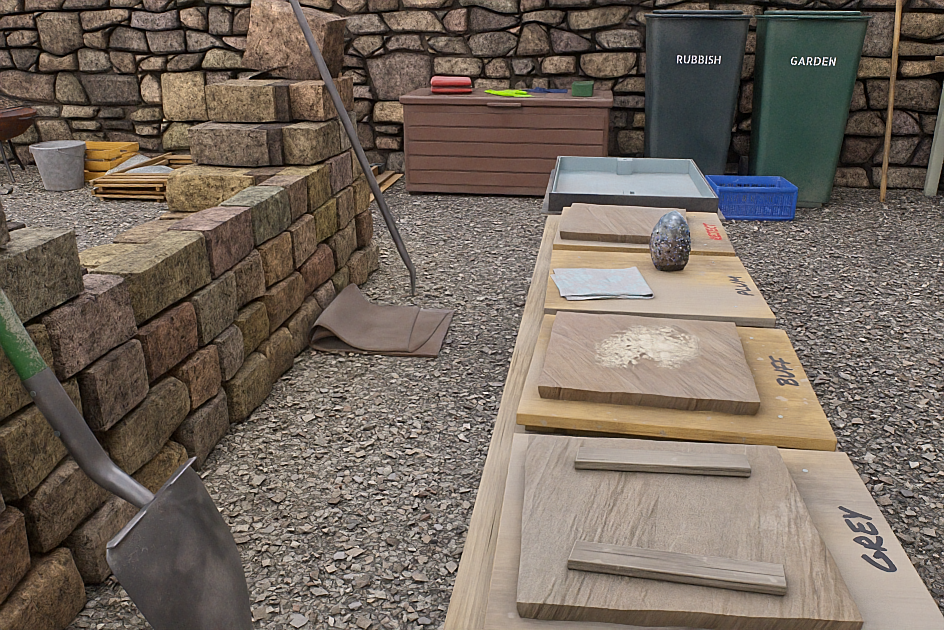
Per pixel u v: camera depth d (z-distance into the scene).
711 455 0.877
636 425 1.016
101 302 1.458
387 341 2.466
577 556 0.714
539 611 0.680
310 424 2.000
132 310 1.555
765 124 4.093
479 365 2.324
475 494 1.710
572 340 1.217
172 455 1.676
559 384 1.071
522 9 4.656
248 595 1.317
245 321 2.027
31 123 4.896
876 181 4.709
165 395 1.646
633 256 1.704
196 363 1.777
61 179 4.577
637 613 0.671
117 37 5.071
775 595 0.683
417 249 3.469
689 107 4.102
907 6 4.404
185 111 5.147
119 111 5.222
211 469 1.801
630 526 0.778
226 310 1.934
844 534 0.796
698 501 0.815
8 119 4.689
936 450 1.867
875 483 1.751
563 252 1.732
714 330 1.253
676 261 1.584
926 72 4.436
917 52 4.416
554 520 0.785
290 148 2.610
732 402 1.029
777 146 4.120
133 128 5.292
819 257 3.366
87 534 1.395
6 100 4.990
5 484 1.236
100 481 1.173
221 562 1.267
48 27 5.089
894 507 1.664
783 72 3.976
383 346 2.433
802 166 4.135
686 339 1.220
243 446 1.900
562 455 0.902
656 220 1.914
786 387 1.110
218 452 1.873
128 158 4.959
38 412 1.279
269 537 1.566
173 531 1.190
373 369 2.307
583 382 1.078
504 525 0.812
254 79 2.898
